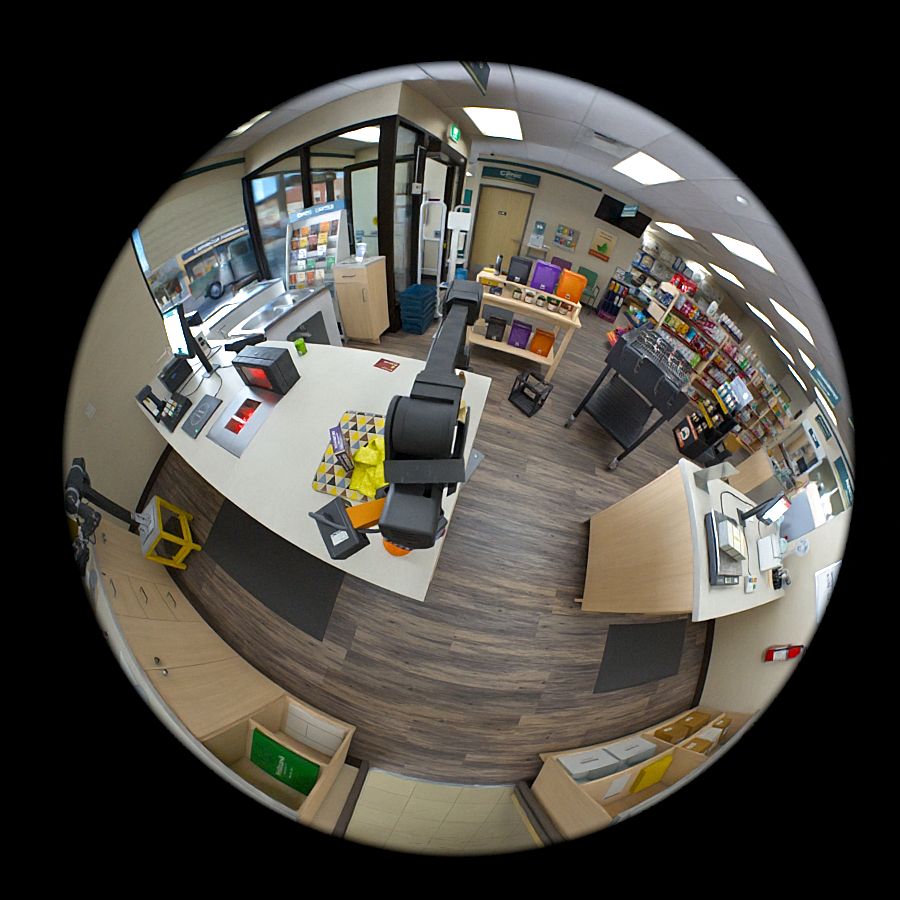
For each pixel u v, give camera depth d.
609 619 1.141
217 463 0.482
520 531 1.436
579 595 1.234
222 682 0.354
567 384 2.285
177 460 1.257
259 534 1.165
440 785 0.437
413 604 1.144
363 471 0.535
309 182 0.837
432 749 0.631
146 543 0.497
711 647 0.794
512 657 1.018
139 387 0.684
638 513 0.951
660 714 0.602
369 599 1.121
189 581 0.812
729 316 3.277
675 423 2.355
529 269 1.326
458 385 0.223
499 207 2.736
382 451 0.519
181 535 0.842
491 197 2.573
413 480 0.216
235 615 0.841
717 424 1.518
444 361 0.272
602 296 3.599
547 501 1.564
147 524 0.542
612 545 1.079
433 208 2.364
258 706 0.382
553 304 1.590
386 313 2.151
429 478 0.215
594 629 1.108
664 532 0.728
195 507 1.116
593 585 1.098
